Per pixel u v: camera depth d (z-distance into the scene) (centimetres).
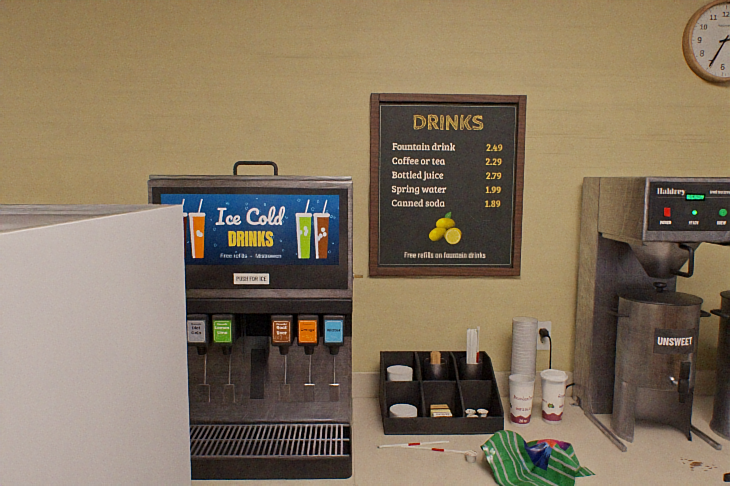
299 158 221.0
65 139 217.6
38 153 217.9
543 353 232.5
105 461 88.3
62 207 126.9
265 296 170.2
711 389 233.3
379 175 222.2
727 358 192.6
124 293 95.9
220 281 168.7
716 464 176.3
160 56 215.3
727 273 231.1
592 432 198.9
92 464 83.8
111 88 216.0
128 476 97.6
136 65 215.4
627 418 192.4
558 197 225.7
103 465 87.6
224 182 166.2
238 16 214.5
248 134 219.4
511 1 216.8
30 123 216.5
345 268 169.4
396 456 181.1
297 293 170.4
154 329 110.8
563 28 218.5
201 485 162.9
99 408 86.2
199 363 185.9
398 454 182.5
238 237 167.4
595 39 219.3
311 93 218.4
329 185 167.2
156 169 219.9
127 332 97.2
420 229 225.0
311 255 168.6
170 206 121.4
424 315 229.3
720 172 226.5
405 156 221.6
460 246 226.2
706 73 217.5
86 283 81.9
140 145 218.7
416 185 223.0
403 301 228.4
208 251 167.6
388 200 223.3
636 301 186.6
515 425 203.5
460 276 228.0
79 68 214.9
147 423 106.9
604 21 218.7
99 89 215.9
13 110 215.8
